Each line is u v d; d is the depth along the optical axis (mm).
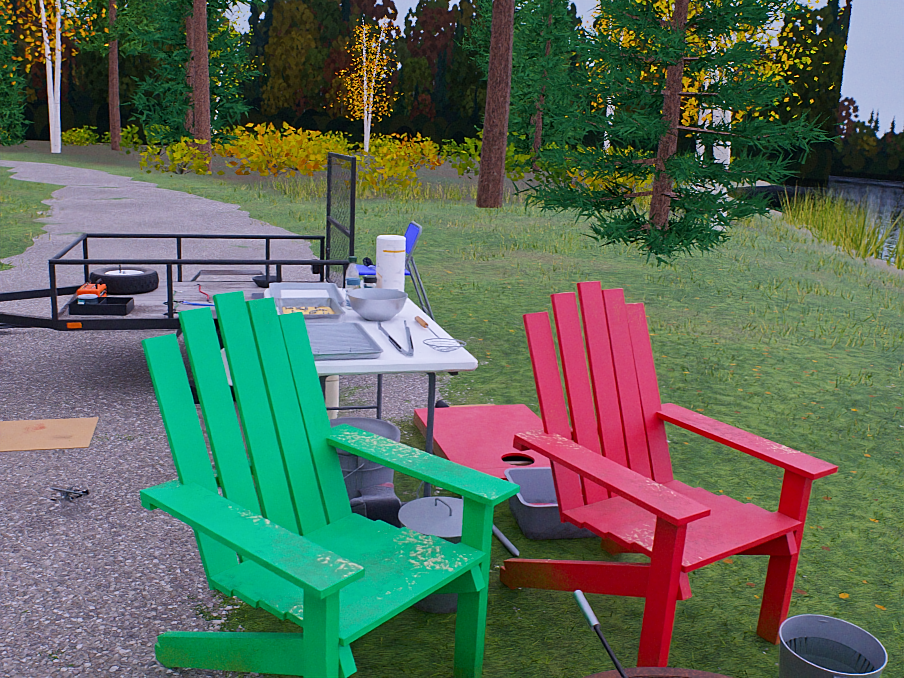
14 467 3344
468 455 3558
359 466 2789
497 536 2957
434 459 2176
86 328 4160
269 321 2205
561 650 2318
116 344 5316
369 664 2215
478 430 3870
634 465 2564
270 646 1817
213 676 2127
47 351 5063
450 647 2310
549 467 3262
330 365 2468
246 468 2071
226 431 2045
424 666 2219
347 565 1616
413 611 2481
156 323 4248
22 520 2900
